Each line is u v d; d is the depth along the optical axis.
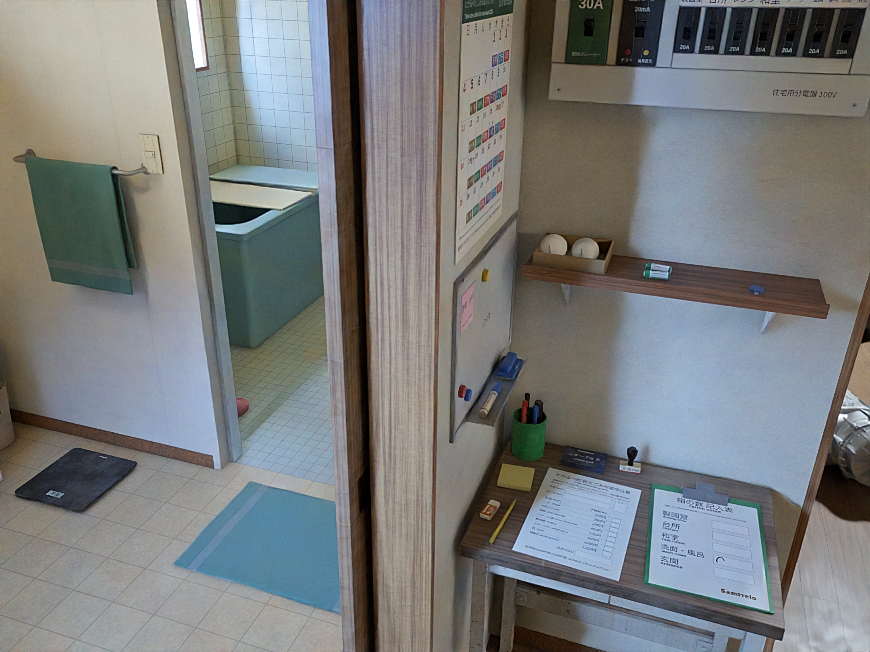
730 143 1.477
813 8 1.299
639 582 1.466
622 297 1.679
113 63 2.356
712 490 1.702
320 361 3.769
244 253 3.658
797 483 1.723
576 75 1.447
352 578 1.437
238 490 2.840
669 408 1.752
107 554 2.532
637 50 1.390
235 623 2.273
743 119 1.452
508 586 2.062
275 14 4.293
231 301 3.796
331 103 1.052
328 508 2.735
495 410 1.516
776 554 1.543
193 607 2.328
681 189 1.542
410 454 1.339
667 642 1.961
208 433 2.894
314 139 4.531
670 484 1.744
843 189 1.445
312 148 4.560
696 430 1.752
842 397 1.608
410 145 1.100
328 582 2.414
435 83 1.050
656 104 1.421
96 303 2.808
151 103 2.369
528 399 1.810
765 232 1.523
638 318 1.687
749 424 1.702
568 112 1.555
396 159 1.116
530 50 1.530
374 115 1.099
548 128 1.581
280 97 4.493
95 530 2.638
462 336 1.364
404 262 1.183
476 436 1.636
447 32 1.049
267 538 2.597
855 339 1.551
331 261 1.159
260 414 3.319
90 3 2.296
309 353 3.845
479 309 1.455
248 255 3.678
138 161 2.478
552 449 1.863
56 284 2.836
